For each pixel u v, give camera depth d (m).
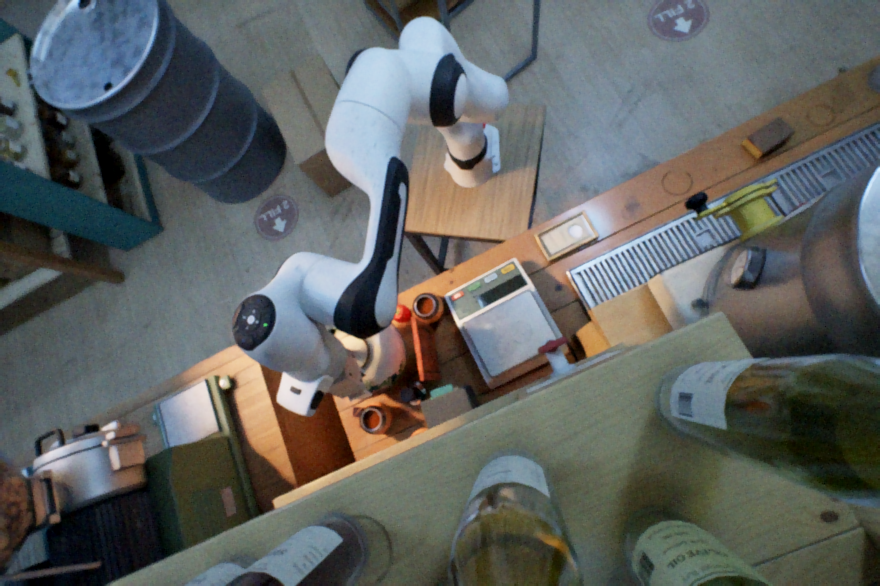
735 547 0.303
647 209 1.057
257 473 1.115
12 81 1.969
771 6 1.875
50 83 1.577
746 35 1.876
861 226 0.340
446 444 0.360
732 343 0.327
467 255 1.974
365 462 0.695
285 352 0.489
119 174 2.377
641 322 0.725
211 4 2.642
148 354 2.267
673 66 1.923
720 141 1.049
